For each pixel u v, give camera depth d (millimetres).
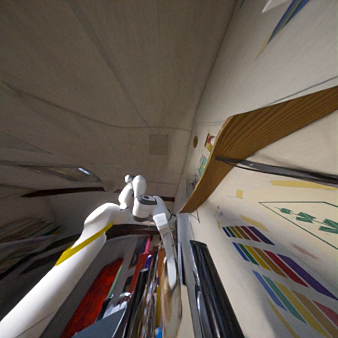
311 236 254
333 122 252
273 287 326
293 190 257
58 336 2653
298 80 312
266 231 297
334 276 254
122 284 2779
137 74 857
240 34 608
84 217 2854
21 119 1303
